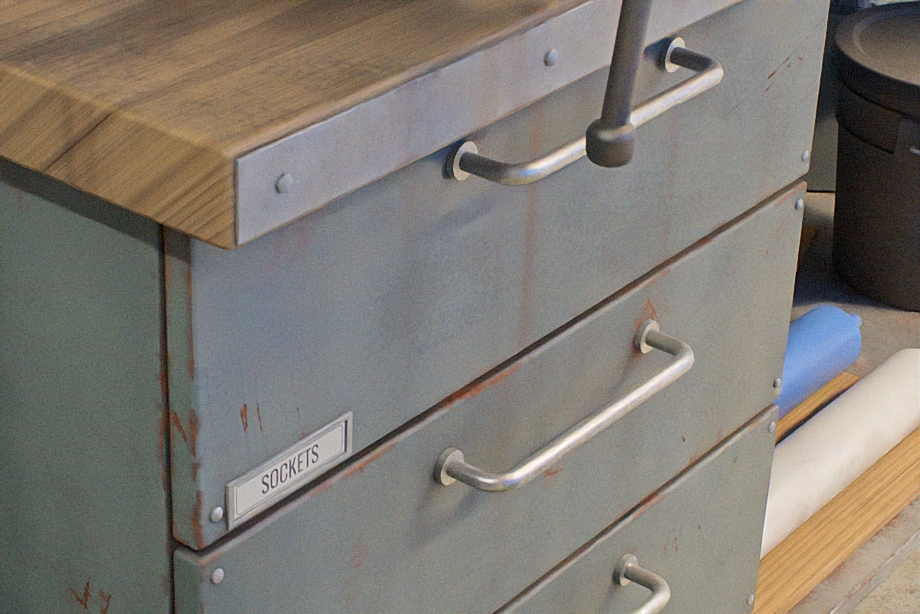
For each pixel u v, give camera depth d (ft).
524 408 3.766
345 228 3.175
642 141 3.795
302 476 3.290
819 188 7.883
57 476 3.285
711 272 4.174
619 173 3.766
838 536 5.890
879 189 6.979
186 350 2.994
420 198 3.304
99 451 3.195
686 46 3.810
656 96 3.557
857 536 5.894
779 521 5.760
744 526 4.696
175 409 3.057
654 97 3.553
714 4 3.543
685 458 4.349
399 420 3.459
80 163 2.875
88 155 2.859
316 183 2.844
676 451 4.306
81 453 3.225
